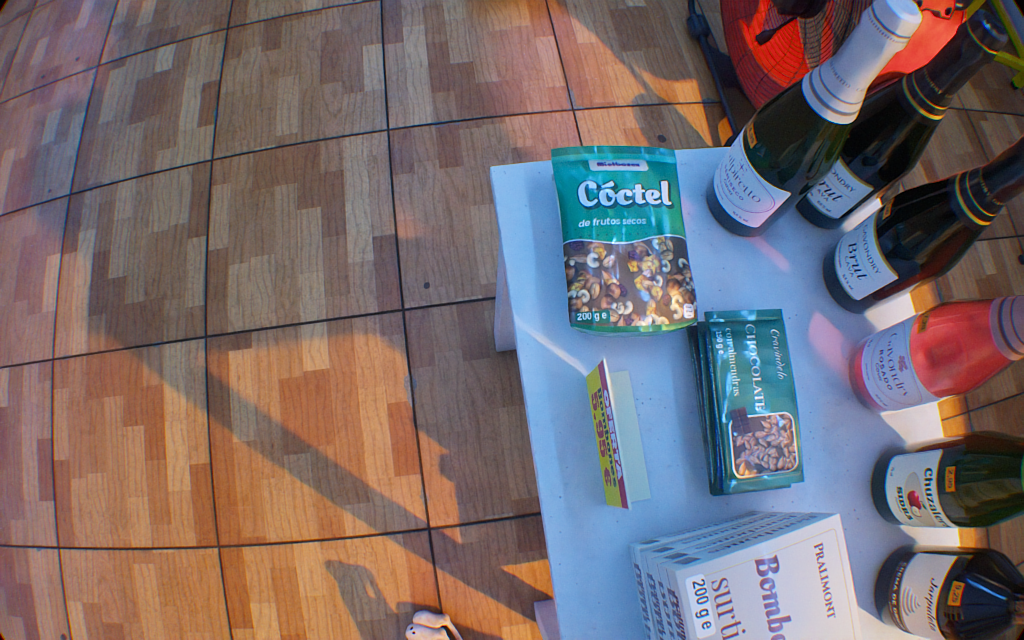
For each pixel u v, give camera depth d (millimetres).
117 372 1182
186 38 1443
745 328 511
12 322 1199
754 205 533
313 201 1309
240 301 1239
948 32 797
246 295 1243
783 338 511
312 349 1216
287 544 1105
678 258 519
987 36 314
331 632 1060
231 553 1092
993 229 1379
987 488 367
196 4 1482
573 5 1500
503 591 1099
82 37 1454
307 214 1300
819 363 564
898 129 436
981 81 1548
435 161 1346
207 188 1312
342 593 1084
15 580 1025
